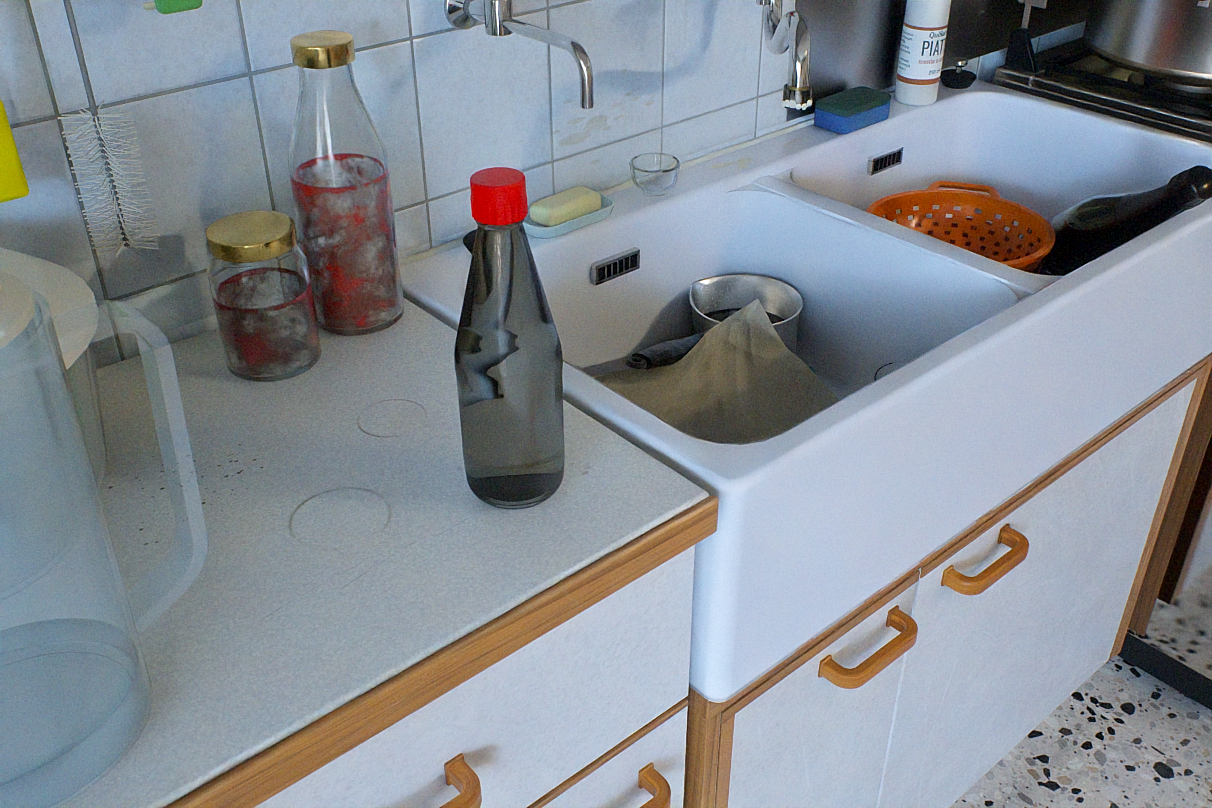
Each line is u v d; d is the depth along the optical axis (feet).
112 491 2.619
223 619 2.273
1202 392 4.794
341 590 2.342
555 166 3.862
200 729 2.042
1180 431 4.824
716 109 4.268
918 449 3.148
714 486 2.660
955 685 4.283
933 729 4.320
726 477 2.657
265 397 2.946
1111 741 5.563
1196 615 5.494
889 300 3.903
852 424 2.861
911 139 4.791
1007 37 5.346
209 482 2.646
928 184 4.980
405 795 2.389
